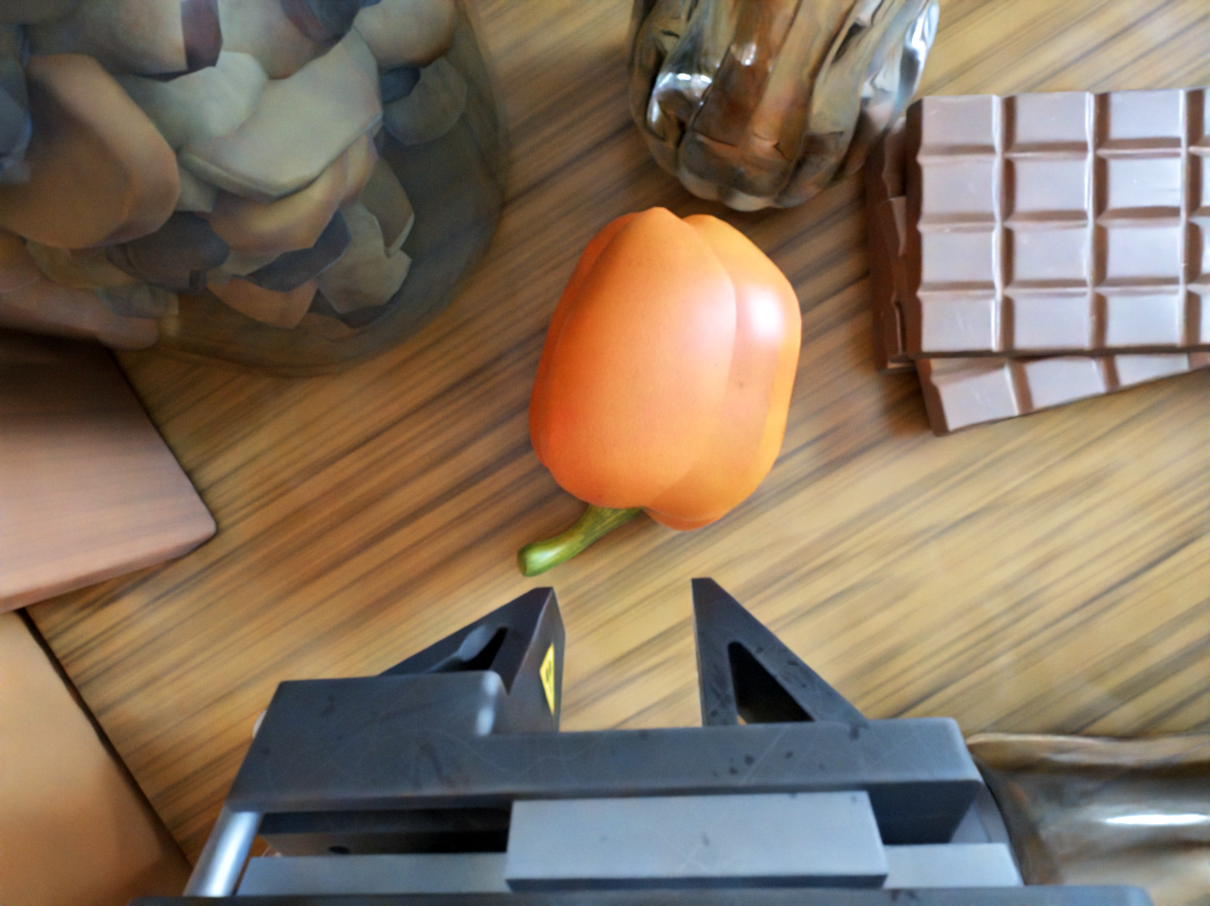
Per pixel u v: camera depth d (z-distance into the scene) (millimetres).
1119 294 189
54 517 173
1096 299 190
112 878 210
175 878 229
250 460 224
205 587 227
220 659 227
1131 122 186
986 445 219
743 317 152
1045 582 221
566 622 225
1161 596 220
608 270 156
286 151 117
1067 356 196
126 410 214
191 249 127
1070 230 188
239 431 224
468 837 81
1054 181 187
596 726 226
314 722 83
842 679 223
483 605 225
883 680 223
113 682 229
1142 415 218
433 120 196
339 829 82
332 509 225
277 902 67
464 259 220
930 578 221
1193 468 218
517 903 64
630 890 63
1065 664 222
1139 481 219
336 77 124
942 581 221
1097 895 59
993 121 187
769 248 218
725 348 151
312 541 225
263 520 225
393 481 224
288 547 225
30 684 221
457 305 221
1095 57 213
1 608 159
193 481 225
